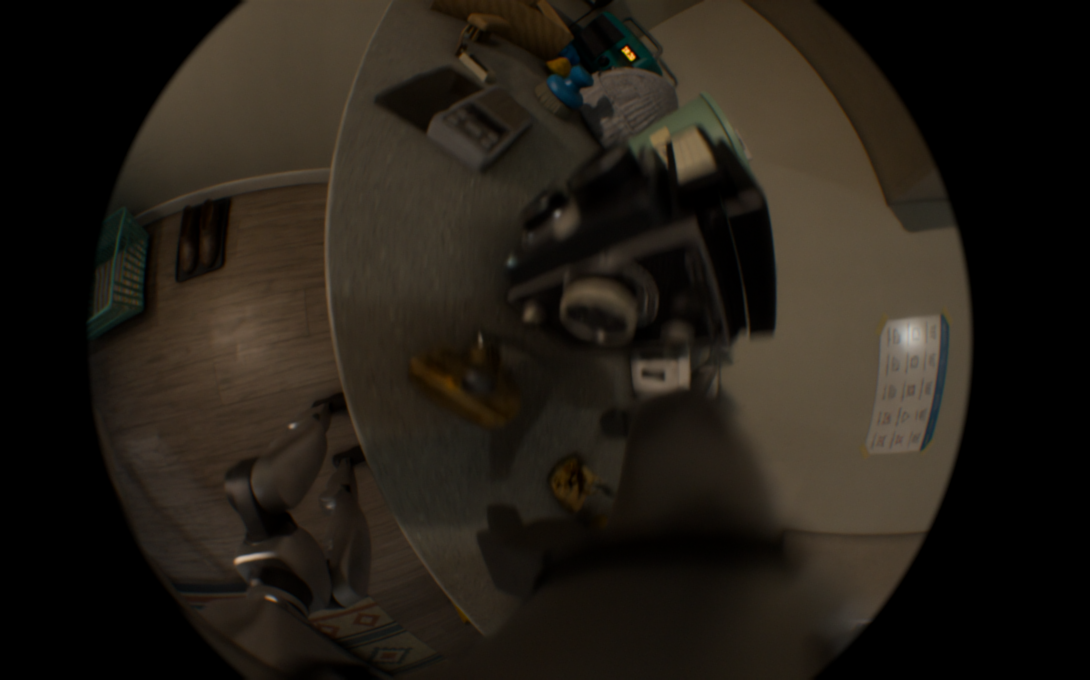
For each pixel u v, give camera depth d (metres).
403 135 0.111
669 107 0.203
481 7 0.112
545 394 0.175
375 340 0.106
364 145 0.096
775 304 0.063
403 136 0.111
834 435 0.208
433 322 0.127
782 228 0.270
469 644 0.780
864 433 0.142
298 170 0.516
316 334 0.674
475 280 0.145
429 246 0.126
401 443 0.109
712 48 0.179
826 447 0.221
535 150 0.189
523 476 0.157
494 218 0.156
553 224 0.105
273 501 0.147
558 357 0.186
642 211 0.067
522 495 0.155
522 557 0.050
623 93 0.199
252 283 0.493
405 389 0.114
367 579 0.226
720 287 0.070
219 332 0.395
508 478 0.149
